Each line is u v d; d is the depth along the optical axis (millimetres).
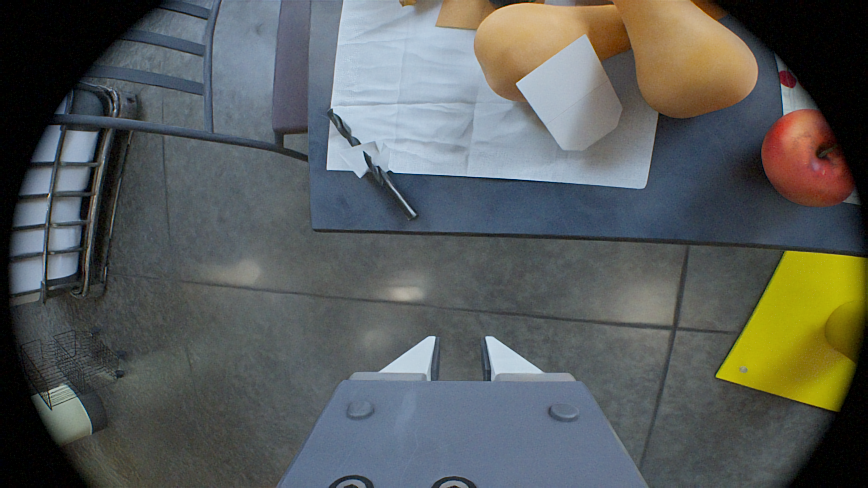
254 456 1594
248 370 1467
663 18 161
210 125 573
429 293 1125
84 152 1297
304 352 1342
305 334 1321
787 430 861
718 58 157
